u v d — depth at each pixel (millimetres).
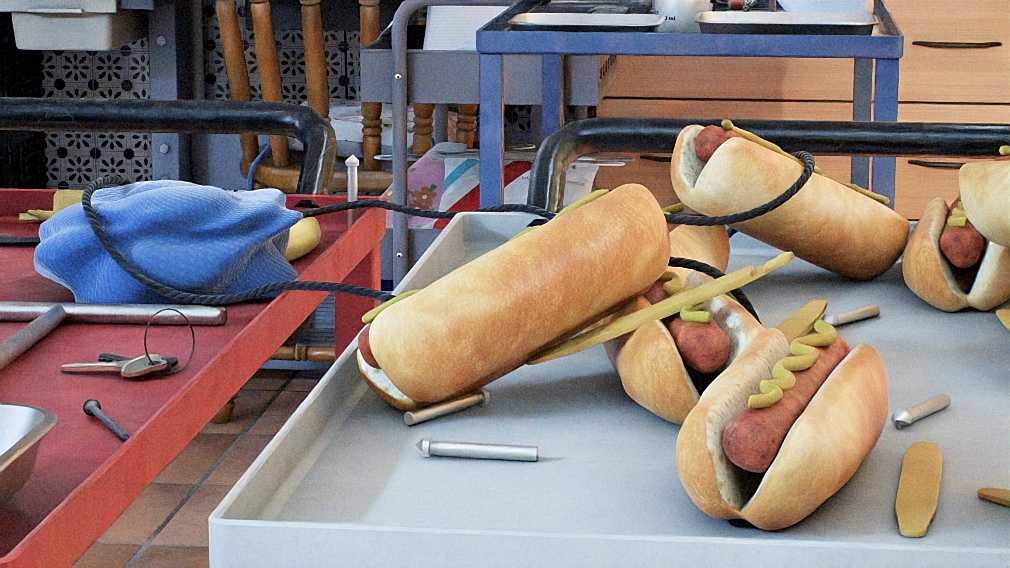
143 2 4110
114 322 1166
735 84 4318
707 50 2498
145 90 4707
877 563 749
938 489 871
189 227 1206
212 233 1209
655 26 2542
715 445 820
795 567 752
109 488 840
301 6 4203
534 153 3697
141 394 1027
